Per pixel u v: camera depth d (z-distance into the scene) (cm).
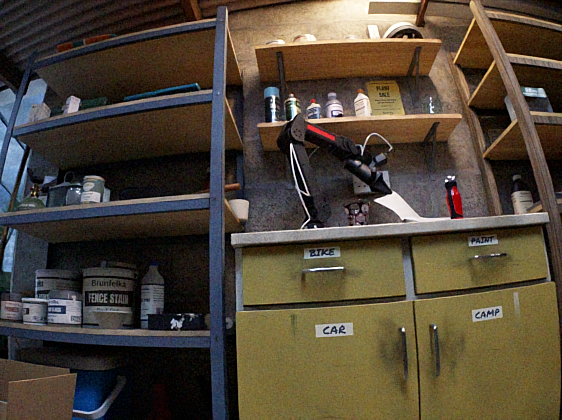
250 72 164.0
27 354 102.2
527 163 133.8
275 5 176.2
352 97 155.0
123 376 110.9
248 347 84.0
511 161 134.8
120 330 92.2
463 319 80.5
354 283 86.1
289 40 167.7
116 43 122.5
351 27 167.2
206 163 152.6
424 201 138.7
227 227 131.2
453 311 81.3
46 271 117.7
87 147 137.7
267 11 175.3
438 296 84.7
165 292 138.6
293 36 168.3
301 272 86.9
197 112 120.7
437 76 154.5
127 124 124.3
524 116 99.7
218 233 96.9
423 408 75.6
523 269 82.1
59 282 118.1
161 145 141.6
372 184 124.2
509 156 131.7
